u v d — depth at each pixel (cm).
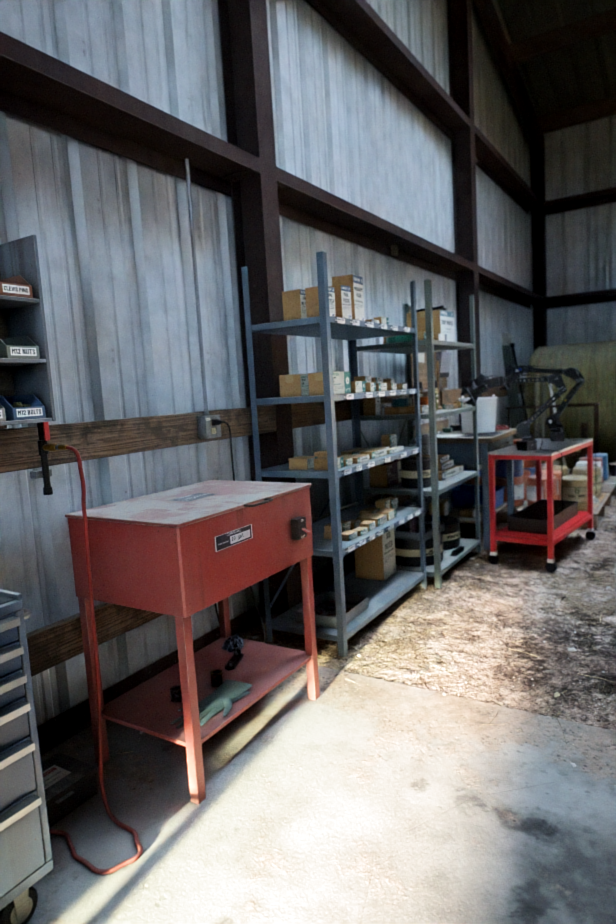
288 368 336.1
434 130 578.5
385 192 492.6
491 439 451.5
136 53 267.5
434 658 287.0
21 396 192.3
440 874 160.5
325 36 406.8
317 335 342.2
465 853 167.1
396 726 231.3
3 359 175.4
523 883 156.1
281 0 361.2
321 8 399.2
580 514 468.2
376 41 446.7
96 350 251.8
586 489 513.8
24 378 194.0
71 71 216.5
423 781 198.4
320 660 292.0
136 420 243.9
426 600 364.3
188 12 294.8
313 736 227.9
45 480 203.9
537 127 871.7
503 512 542.3
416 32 538.1
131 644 268.9
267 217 317.8
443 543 434.2
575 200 884.4
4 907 148.0
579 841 169.0
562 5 702.9
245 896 157.1
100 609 229.9
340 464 298.1
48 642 211.3
